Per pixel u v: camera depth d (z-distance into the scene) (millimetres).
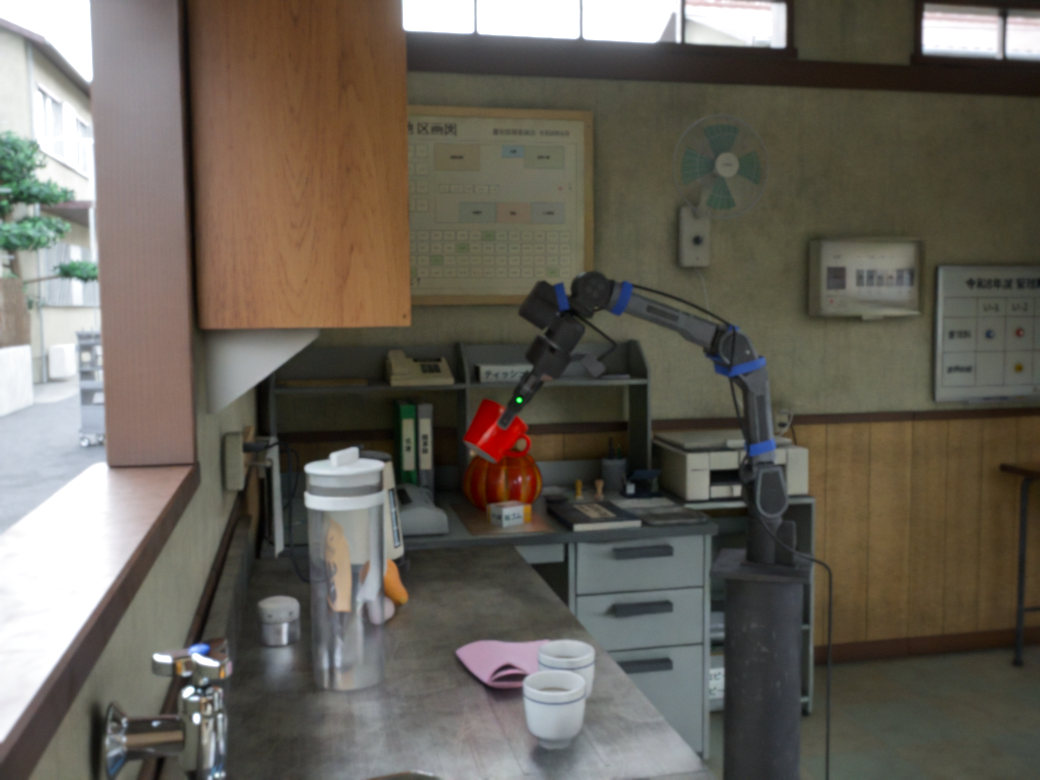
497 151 3213
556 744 1132
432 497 2923
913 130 3544
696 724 2796
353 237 1352
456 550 2056
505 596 1729
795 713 1836
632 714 1228
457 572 1887
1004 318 3661
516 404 1762
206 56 1295
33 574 755
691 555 2754
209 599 1411
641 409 3248
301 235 1338
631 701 1268
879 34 3489
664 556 2701
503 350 3267
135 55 1221
